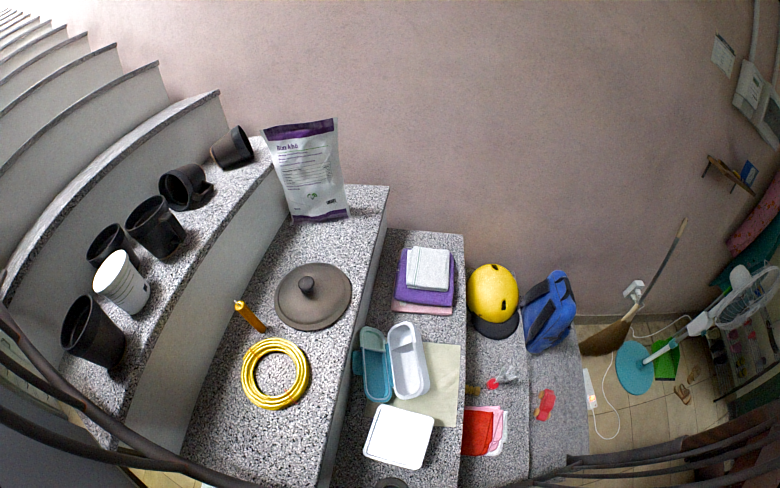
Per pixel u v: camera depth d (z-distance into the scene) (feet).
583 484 2.151
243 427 1.067
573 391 2.946
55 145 0.766
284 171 1.790
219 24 1.498
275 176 2.009
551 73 1.552
